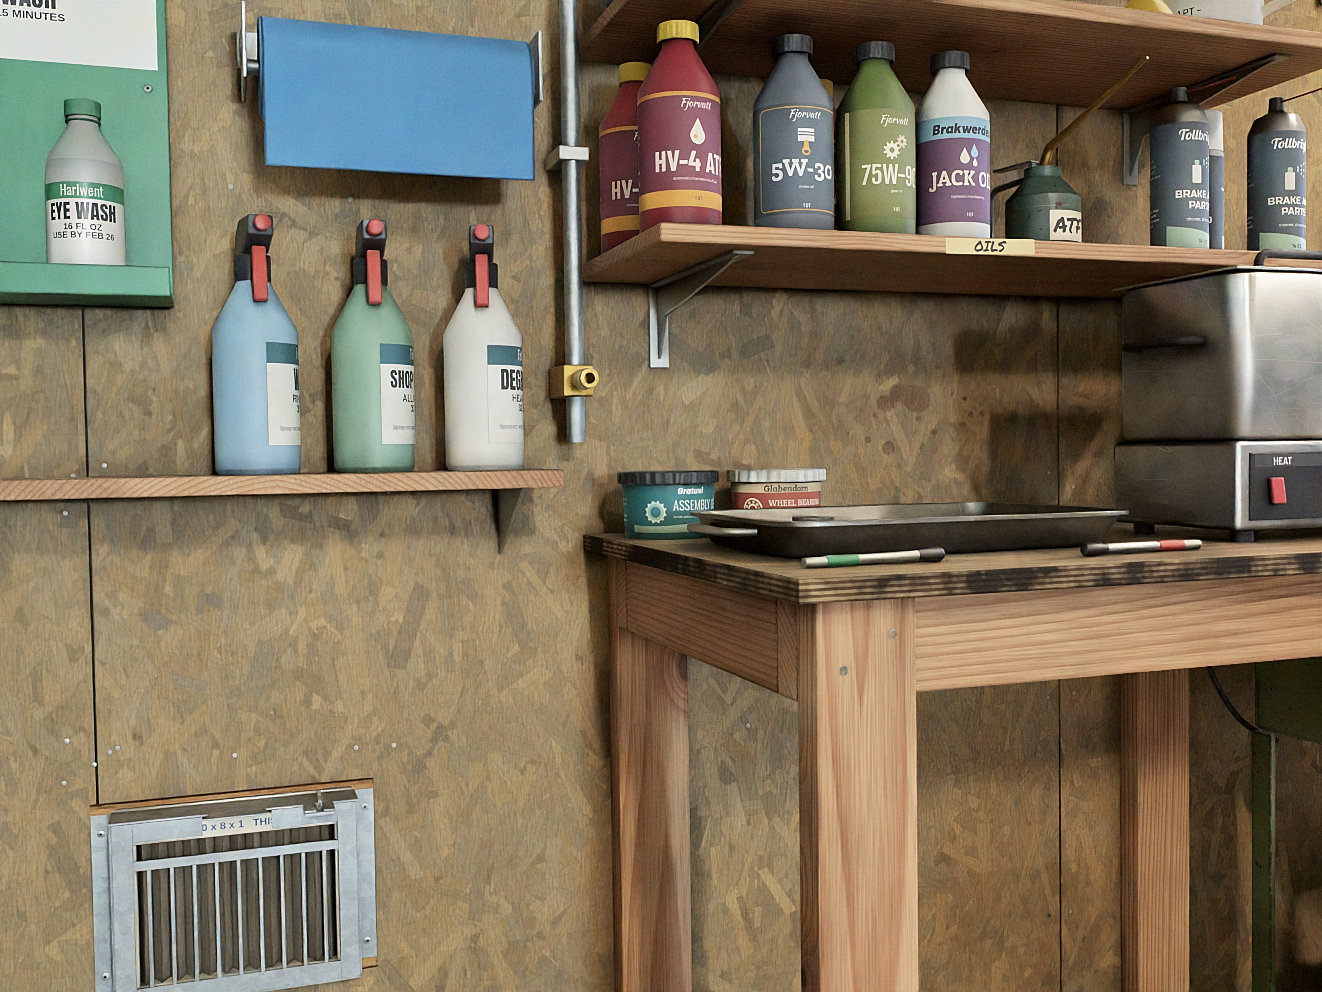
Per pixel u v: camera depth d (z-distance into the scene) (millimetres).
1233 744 1843
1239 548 1160
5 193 1290
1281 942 1883
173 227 1349
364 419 1313
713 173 1283
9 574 1306
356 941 1384
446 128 1312
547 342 1488
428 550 1448
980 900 1706
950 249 1320
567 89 1426
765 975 1603
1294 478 1236
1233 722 1842
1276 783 1871
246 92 1370
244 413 1273
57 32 1302
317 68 1268
